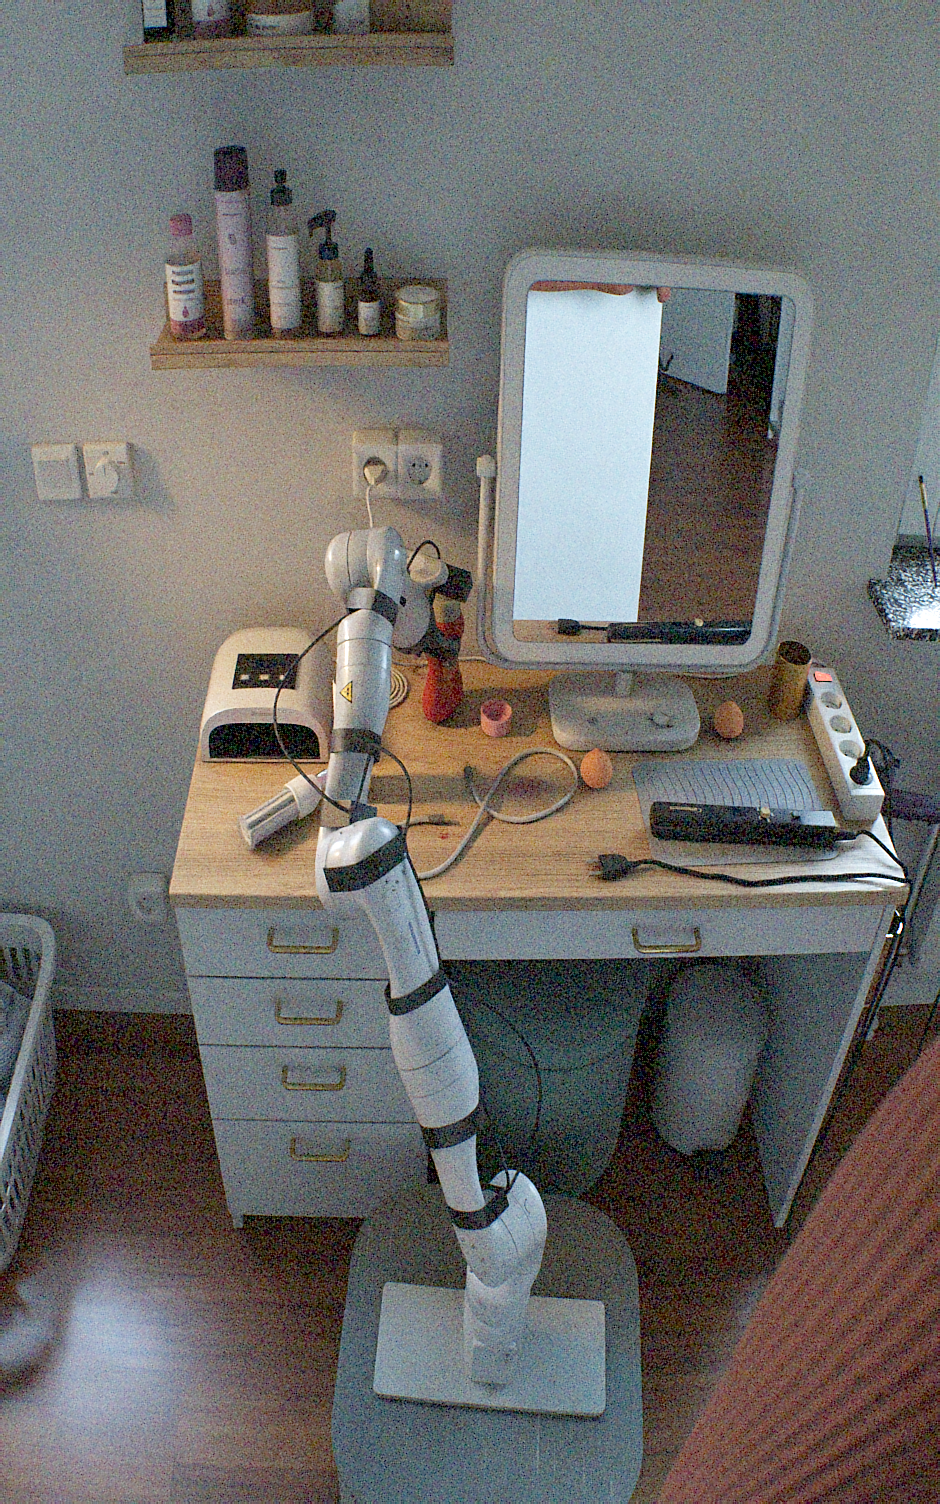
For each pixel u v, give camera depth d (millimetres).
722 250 1478
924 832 2060
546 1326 1525
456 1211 1283
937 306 1508
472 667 1812
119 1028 2262
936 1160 225
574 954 1546
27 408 1592
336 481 1669
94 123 1375
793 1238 1944
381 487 1629
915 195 1422
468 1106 1258
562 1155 1870
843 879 1492
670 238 1471
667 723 1682
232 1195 1865
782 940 1540
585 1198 2014
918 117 1363
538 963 1812
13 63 1325
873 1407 235
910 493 1764
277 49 1226
